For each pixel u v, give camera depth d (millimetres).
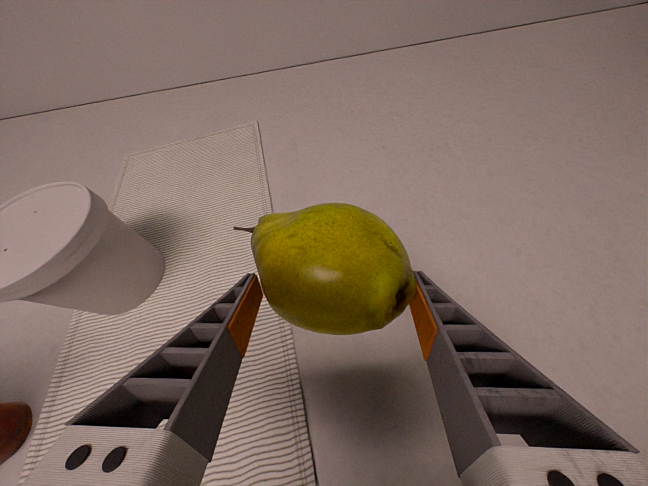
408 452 150
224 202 277
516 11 400
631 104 285
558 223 218
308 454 153
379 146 300
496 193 243
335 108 354
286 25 389
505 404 62
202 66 427
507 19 409
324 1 369
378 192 262
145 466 52
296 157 308
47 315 232
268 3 365
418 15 393
